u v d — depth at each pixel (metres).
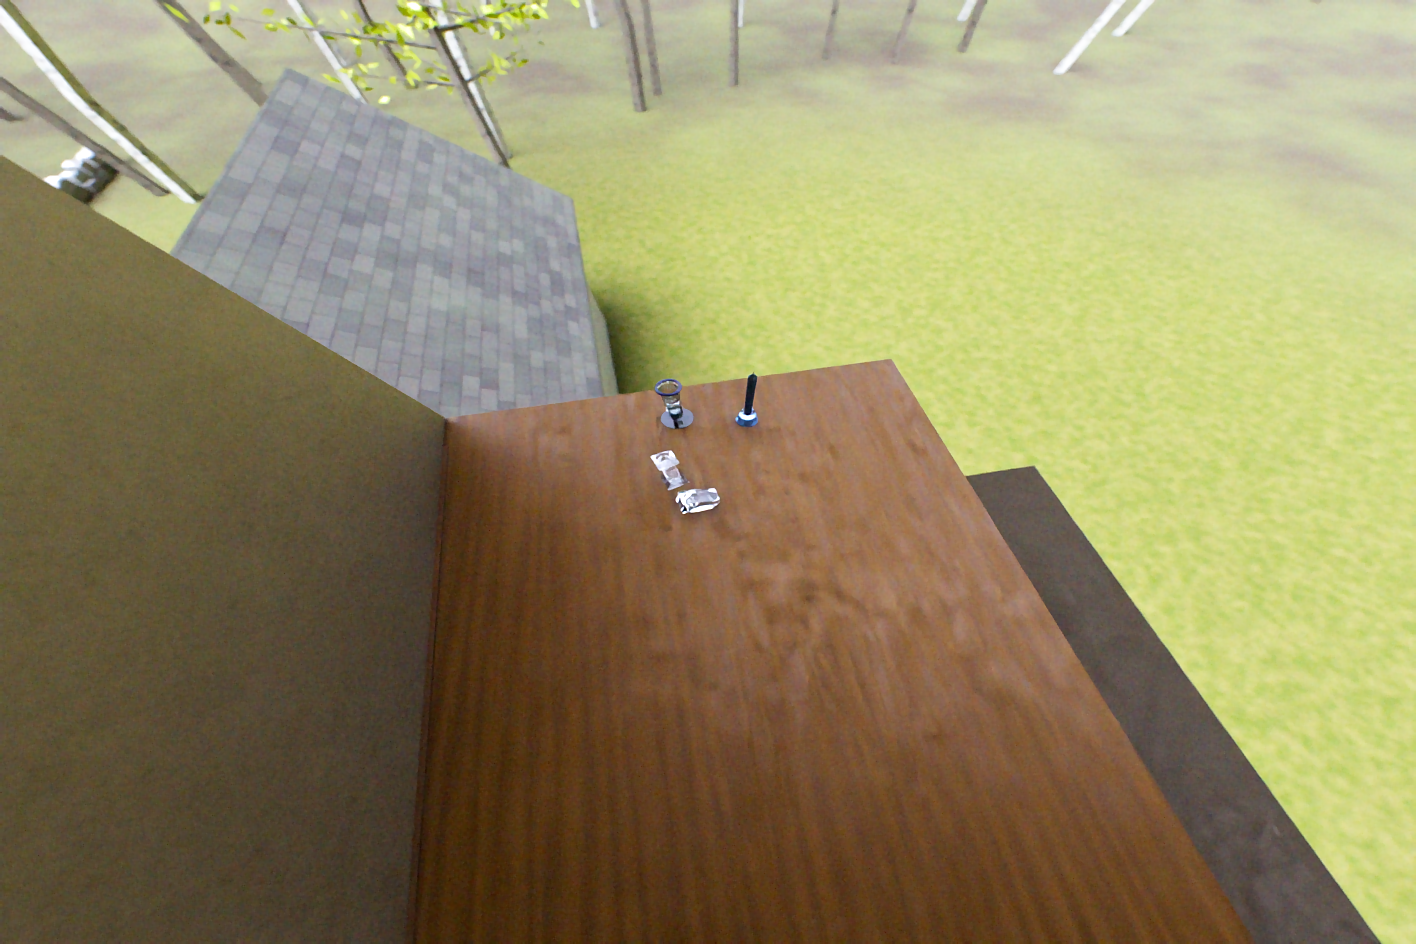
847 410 1.182
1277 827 1.879
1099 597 2.377
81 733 0.408
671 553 0.982
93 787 0.406
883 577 0.950
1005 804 0.750
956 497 1.047
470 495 1.060
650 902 0.691
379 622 0.781
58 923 0.368
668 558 0.976
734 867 0.711
